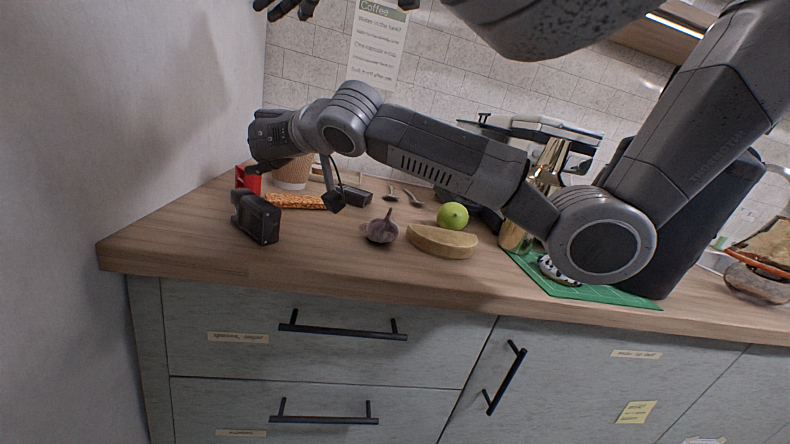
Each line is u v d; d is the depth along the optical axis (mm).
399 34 779
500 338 480
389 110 310
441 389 519
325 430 525
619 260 269
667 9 631
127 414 424
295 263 364
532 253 600
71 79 257
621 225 258
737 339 532
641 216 254
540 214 286
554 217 284
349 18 751
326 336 431
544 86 885
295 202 520
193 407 459
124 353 394
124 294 374
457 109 881
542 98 899
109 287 345
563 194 319
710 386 629
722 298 630
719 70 216
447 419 558
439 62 821
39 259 255
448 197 730
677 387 613
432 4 761
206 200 472
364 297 384
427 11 766
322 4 732
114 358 375
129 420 432
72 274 291
